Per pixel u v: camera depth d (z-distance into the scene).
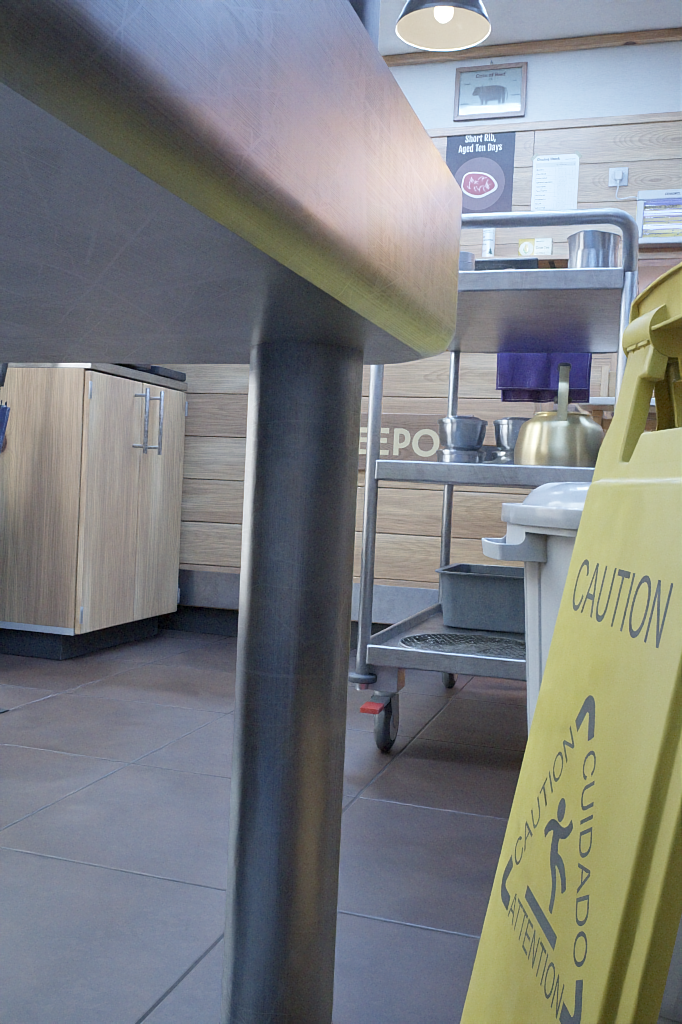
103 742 1.764
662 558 0.526
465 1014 0.698
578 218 1.522
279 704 0.200
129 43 0.078
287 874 0.201
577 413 1.699
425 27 3.171
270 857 0.201
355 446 0.206
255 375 0.204
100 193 0.100
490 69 4.606
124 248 0.123
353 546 0.207
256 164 0.104
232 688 2.272
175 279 0.141
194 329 0.188
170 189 0.097
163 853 1.258
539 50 4.516
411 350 0.203
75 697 2.107
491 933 0.680
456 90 4.655
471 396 2.762
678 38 4.334
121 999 0.903
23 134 0.083
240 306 0.161
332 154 0.127
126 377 2.650
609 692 0.559
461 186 4.670
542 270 1.625
